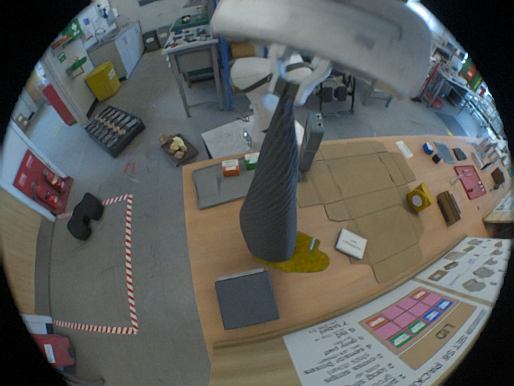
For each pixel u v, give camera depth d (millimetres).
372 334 297
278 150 198
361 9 81
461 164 669
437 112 2386
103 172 1672
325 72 125
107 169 1687
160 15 2688
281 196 252
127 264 1278
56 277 1152
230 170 562
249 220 358
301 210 548
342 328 356
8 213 731
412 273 444
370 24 85
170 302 1177
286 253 429
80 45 1519
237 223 531
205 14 1803
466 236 478
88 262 1257
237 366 307
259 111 580
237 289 387
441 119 2290
